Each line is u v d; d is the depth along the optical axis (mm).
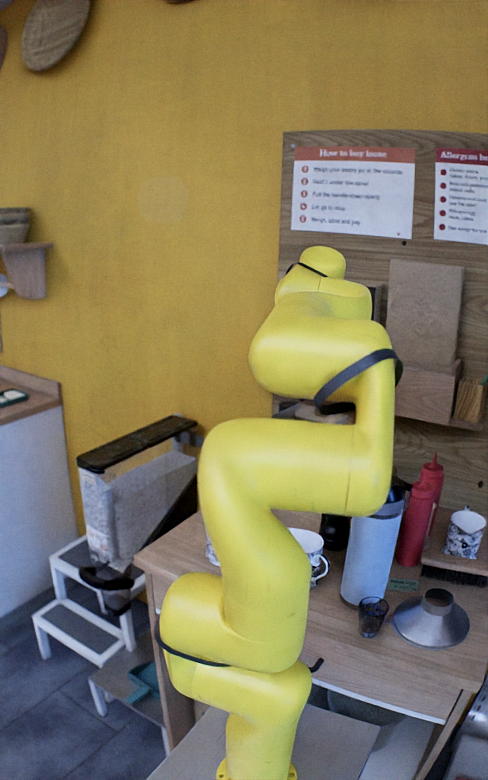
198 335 1452
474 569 841
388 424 439
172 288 1462
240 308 1359
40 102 1597
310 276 727
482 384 1025
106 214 1534
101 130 1470
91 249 1603
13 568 1734
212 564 938
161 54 1286
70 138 1550
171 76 1289
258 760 525
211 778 609
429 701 699
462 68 904
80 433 1852
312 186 1142
